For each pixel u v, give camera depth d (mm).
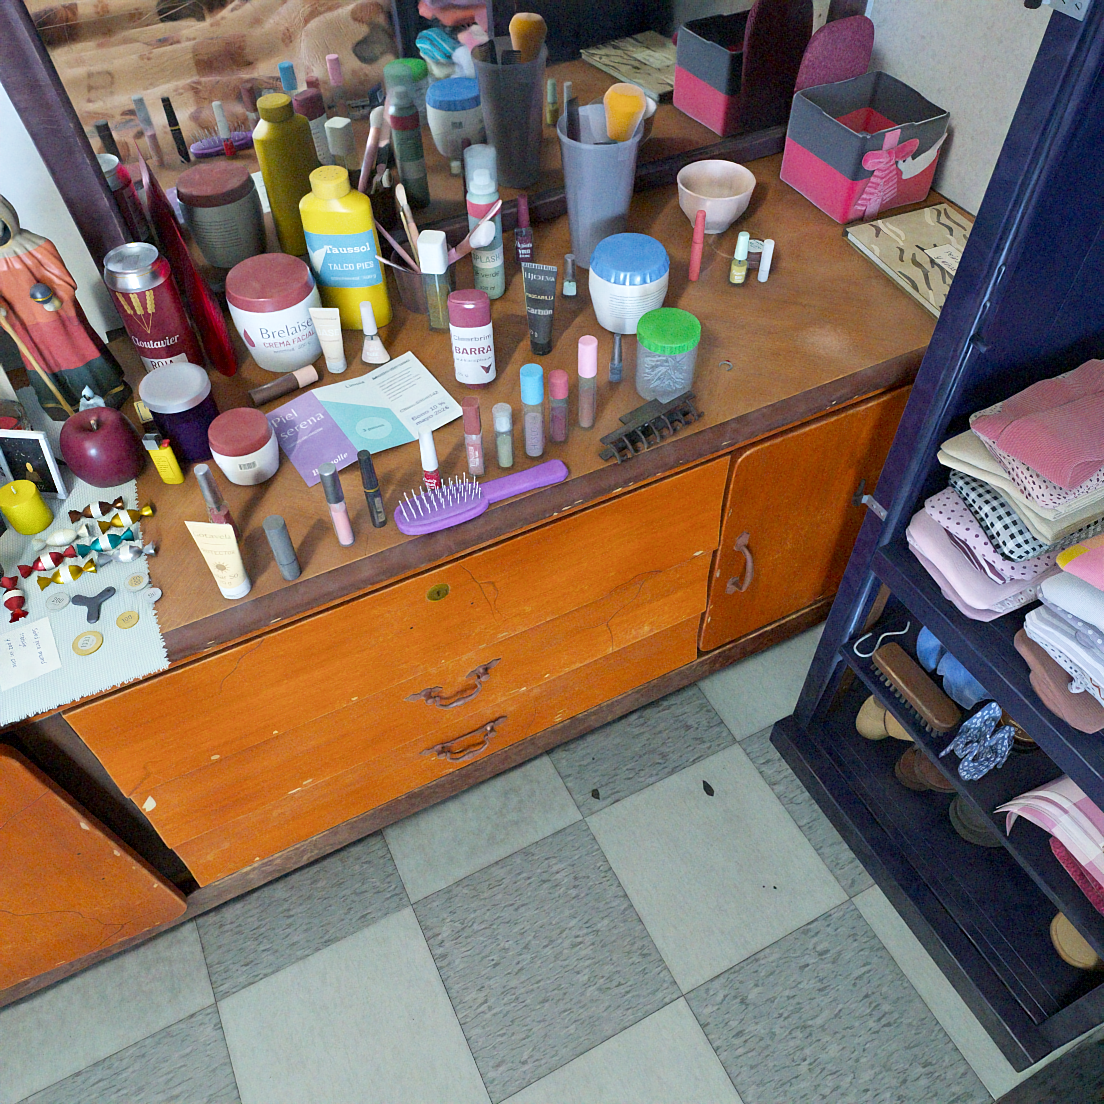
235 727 1000
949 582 1123
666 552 1159
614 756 1570
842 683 1474
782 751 1551
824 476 1210
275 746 1066
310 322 1046
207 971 1357
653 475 1003
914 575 1151
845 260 1217
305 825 1213
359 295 1096
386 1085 1259
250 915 1407
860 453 1212
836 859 1451
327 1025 1308
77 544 900
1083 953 1288
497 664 1167
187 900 1196
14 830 911
